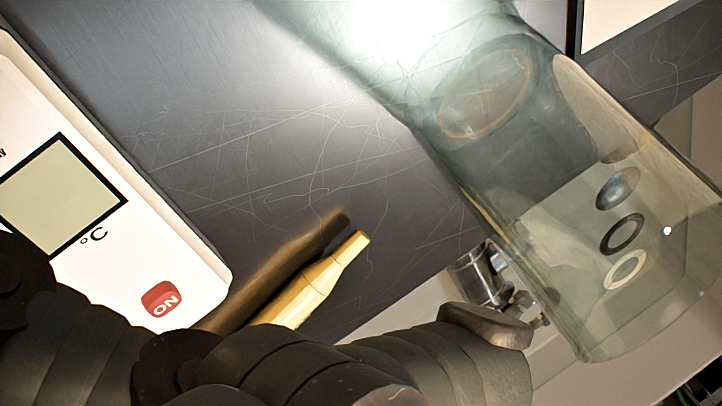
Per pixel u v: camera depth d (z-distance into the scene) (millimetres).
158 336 104
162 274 306
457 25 333
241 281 362
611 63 395
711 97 855
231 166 321
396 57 328
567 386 1125
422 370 91
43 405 100
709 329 1124
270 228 351
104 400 100
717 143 895
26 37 249
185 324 328
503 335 98
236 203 333
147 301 306
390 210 382
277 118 317
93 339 101
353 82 325
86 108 275
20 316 100
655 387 1108
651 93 426
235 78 297
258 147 321
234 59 292
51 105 244
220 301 331
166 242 297
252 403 81
